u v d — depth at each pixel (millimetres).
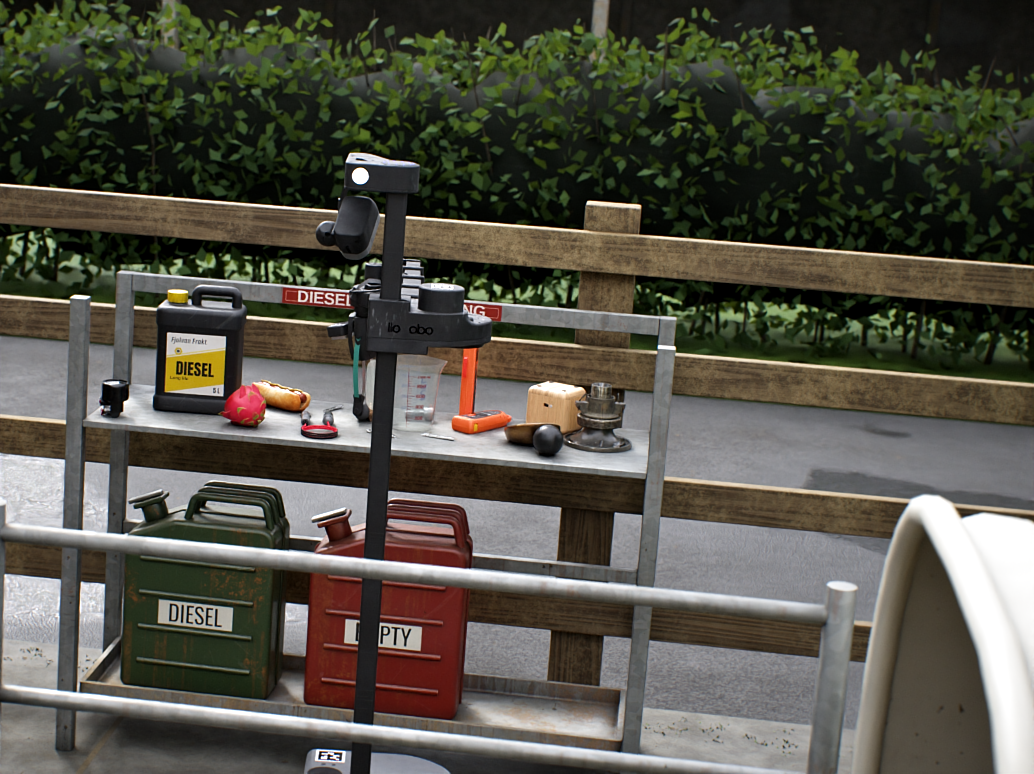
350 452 4846
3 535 2717
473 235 4712
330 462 4857
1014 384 4611
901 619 2445
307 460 4864
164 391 4557
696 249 4649
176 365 4542
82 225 4834
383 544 3849
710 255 4647
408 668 4569
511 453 4382
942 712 2504
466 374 4615
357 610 4561
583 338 4760
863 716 2523
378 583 3862
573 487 4788
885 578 2411
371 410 4587
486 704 4714
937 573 2379
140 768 4511
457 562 4509
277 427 4483
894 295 4607
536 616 4858
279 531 4610
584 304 4745
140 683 4668
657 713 5042
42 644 5253
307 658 4601
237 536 4564
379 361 3781
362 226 3831
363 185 3703
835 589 2575
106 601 4900
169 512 4696
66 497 4472
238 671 4616
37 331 4897
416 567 2654
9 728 4689
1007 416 4622
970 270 4574
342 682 4591
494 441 4481
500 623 4873
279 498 4669
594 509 4791
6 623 5393
